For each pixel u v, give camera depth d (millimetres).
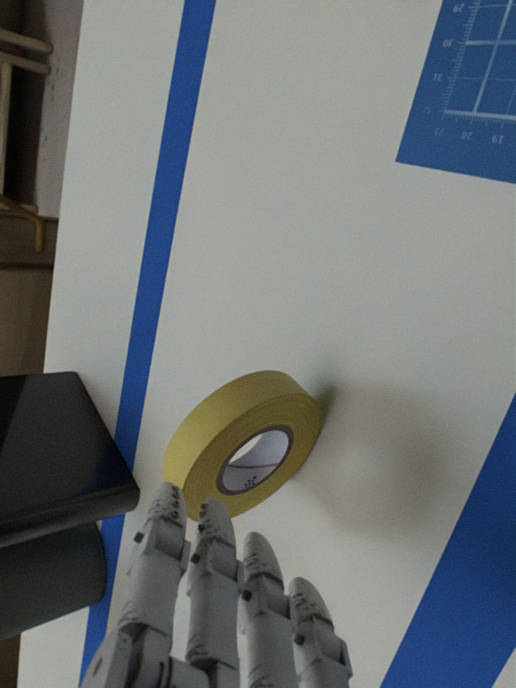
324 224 249
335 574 255
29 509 354
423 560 216
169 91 349
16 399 435
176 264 352
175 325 357
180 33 336
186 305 345
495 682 194
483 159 185
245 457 258
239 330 303
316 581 265
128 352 412
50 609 436
